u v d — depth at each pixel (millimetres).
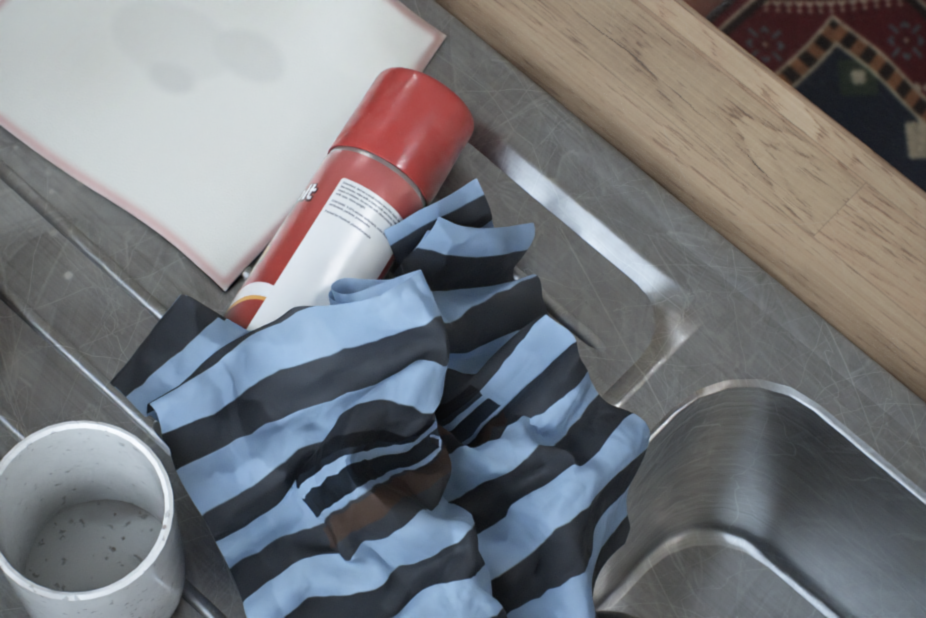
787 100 1222
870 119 2244
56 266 1183
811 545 1257
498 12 1240
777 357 1162
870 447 1144
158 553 1023
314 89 1221
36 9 1238
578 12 1241
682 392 1154
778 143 1212
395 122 1151
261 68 1226
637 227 1189
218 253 1183
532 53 1230
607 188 1197
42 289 1178
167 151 1206
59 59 1227
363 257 1131
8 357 1163
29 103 1216
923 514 1145
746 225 1193
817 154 1209
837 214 1196
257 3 1241
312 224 1130
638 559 1293
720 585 1295
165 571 1051
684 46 1233
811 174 1205
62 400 1155
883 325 1172
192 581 1119
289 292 1114
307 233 1128
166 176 1200
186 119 1214
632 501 1197
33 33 1232
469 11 1240
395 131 1149
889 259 1186
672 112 1218
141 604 1053
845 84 2257
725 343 1164
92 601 1018
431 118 1156
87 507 1125
